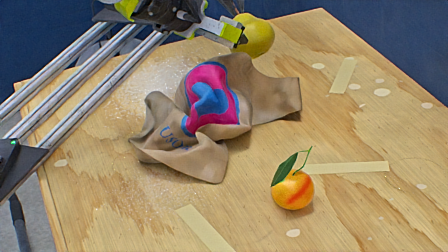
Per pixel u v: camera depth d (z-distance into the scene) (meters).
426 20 1.151
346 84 1.248
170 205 1.020
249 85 1.165
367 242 0.925
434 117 1.145
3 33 2.921
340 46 1.366
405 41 1.234
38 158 1.095
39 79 1.318
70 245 0.967
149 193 1.046
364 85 1.242
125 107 1.249
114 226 0.992
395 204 0.981
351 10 1.393
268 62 1.337
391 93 1.214
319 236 0.942
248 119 1.105
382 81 1.248
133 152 1.135
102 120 1.221
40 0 2.908
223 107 1.097
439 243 0.911
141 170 1.094
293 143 1.118
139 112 1.231
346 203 0.991
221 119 1.110
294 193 0.959
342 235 0.940
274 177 0.963
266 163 1.082
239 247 0.938
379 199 0.992
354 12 1.383
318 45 1.376
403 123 1.138
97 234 0.981
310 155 1.089
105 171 1.099
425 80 1.208
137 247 0.954
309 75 1.285
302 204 0.969
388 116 1.158
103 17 1.505
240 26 1.102
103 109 1.250
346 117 1.165
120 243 0.963
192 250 0.940
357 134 1.124
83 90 1.312
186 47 1.415
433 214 0.957
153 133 1.106
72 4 2.966
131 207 1.023
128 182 1.072
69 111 1.255
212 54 1.382
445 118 1.140
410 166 1.046
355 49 1.352
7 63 2.992
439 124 1.128
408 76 1.259
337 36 1.401
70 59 1.400
